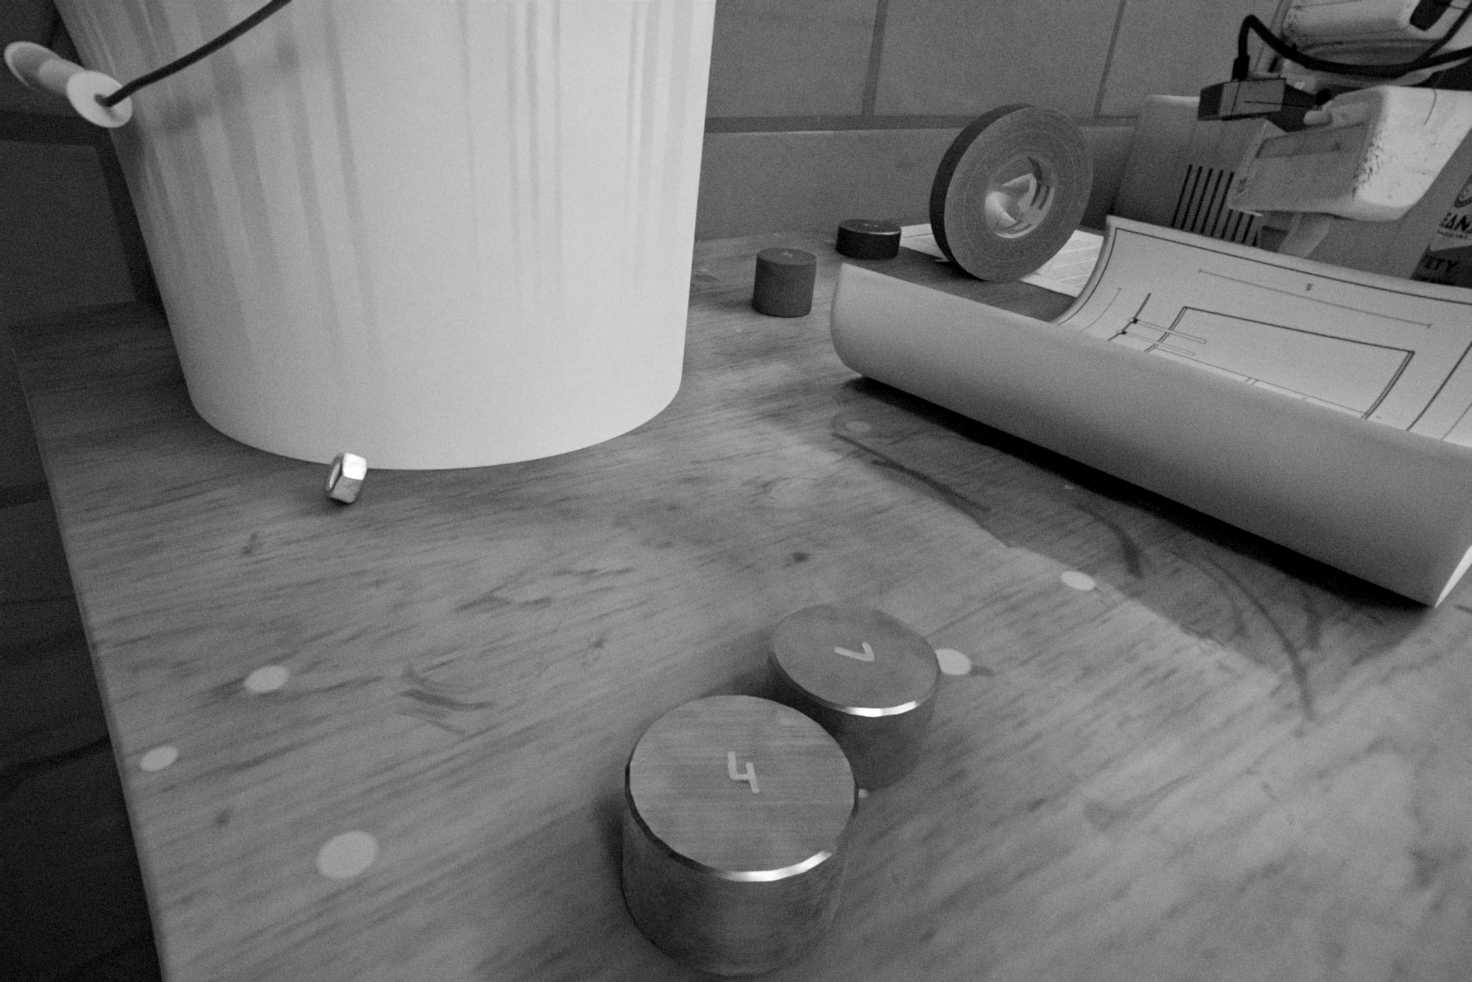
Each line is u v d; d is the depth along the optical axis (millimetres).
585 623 301
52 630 621
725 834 186
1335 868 233
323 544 333
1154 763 262
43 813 676
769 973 196
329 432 379
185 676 265
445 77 312
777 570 339
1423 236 834
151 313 542
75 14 329
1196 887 224
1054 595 338
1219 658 310
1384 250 858
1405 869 236
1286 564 372
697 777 199
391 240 336
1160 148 1004
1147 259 650
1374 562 329
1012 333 409
